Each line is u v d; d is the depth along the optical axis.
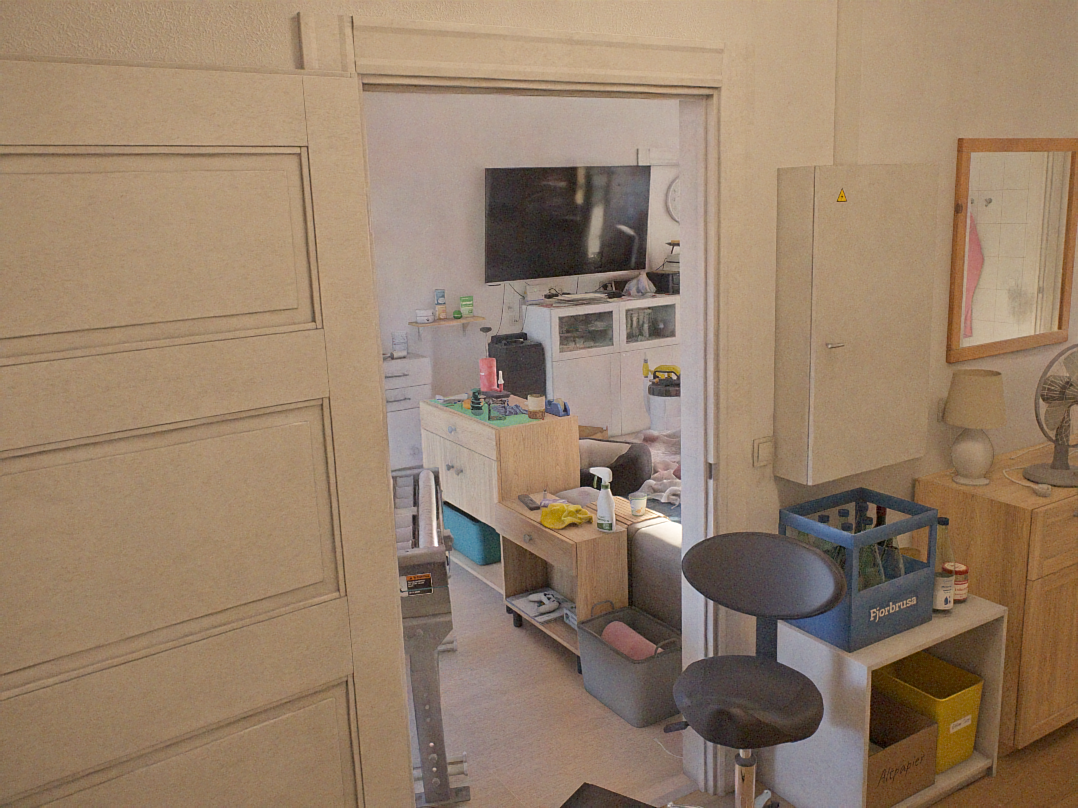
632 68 2.245
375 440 1.981
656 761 3.016
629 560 3.596
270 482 1.860
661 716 3.236
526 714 3.323
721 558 2.487
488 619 4.095
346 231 1.872
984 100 2.967
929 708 2.756
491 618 4.104
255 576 1.869
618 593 3.567
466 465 4.195
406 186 6.386
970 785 2.834
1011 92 3.032
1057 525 2.805
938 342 3.044
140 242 1.647
